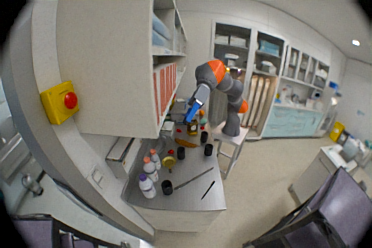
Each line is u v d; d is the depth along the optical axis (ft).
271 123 7.428
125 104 0.768
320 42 5.365
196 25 4.386
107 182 1.298
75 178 0.766
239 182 5.281
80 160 0.896
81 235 1.032
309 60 5.487
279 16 5.088
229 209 4.123
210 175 2.412
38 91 0.397
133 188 2.000
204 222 2.309
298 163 6.003
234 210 4.066
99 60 0.592
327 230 0.643
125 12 0.454
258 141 8.083
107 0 0.383
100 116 0.812
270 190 4.707
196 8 5.378
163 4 1.034
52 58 0.464
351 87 5.529
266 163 6.263
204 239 3.087
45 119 0.489
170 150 2.900
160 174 2.368
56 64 0.524
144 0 0.427
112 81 0.677
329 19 2.543
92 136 1.119
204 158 2.832
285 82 7.722
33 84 0.340
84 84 0.666
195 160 2.768
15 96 0.215
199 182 2.258
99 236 2.466
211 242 2.978
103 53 0.572
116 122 0.843
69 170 0.709
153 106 0.791
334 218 0.713
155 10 1.175
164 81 1.135
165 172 2.424
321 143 7.656
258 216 3.689
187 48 4.968
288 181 4.984
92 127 0.868
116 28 0.500
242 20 5.662
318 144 7.558
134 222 1.901
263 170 5.833
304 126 7.610
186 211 1.766
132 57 0.608
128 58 0.609
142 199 1.835
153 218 2.194
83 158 0.945
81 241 1.117
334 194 1.088
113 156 1.384
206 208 1.784
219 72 1.893
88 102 0.744
